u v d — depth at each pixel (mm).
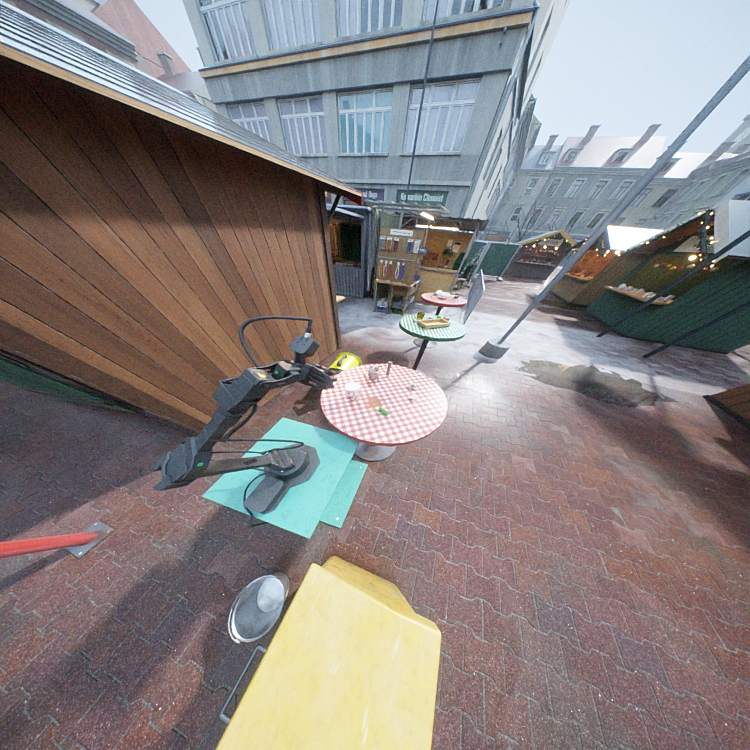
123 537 1130
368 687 549
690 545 1321
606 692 852
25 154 569
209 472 426
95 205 702
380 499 1398
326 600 691
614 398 2614
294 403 2082
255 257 1302
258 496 600
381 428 827
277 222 1339
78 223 687
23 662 802
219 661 839
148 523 1189
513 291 8191
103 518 1192
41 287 675
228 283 1218
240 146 887
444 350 3349
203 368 1297
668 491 1617
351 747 484
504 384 2673
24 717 718
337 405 915
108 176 702
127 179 740
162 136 770
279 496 638
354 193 1711
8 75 513
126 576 1011
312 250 1734
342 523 1258
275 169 1188
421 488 1481
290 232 1460
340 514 1296
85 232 707
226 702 543
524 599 1057
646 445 1997
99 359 866
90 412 1792
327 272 2054
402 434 811
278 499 630
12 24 672
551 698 830
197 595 979
